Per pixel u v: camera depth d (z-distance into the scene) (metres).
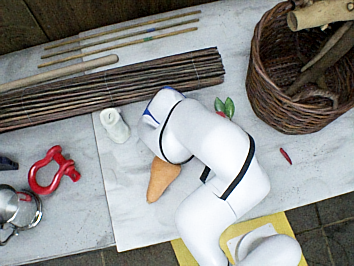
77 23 0.987
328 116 0.740
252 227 0.958
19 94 0.880
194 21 1.011
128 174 0.893
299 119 0.774
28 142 0.937
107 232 0.859
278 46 0.947
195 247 0.582
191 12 1.017
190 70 0.869
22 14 0.894
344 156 0.880
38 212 0.865
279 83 0.939
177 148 0.657
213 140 0.549
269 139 0.903
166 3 0.998
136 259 1.732
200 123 0.588
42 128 0.947
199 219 0.569
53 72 0.964
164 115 0.737
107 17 0.995
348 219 1.738
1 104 0.886
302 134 0.882
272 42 0.938
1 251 0.854
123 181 0.889
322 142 0.894
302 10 0.610
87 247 0.850
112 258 1.738
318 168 0.874
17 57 1.018
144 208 0.866
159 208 0.865
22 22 0.923
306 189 0.860
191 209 0.577
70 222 0.869
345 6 0.589
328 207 1.761
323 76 0.877
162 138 0.663
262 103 0.831
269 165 0.883
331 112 0.707
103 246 0.848
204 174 0.624
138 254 1.739
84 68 0.968
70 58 0.992
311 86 0.930
